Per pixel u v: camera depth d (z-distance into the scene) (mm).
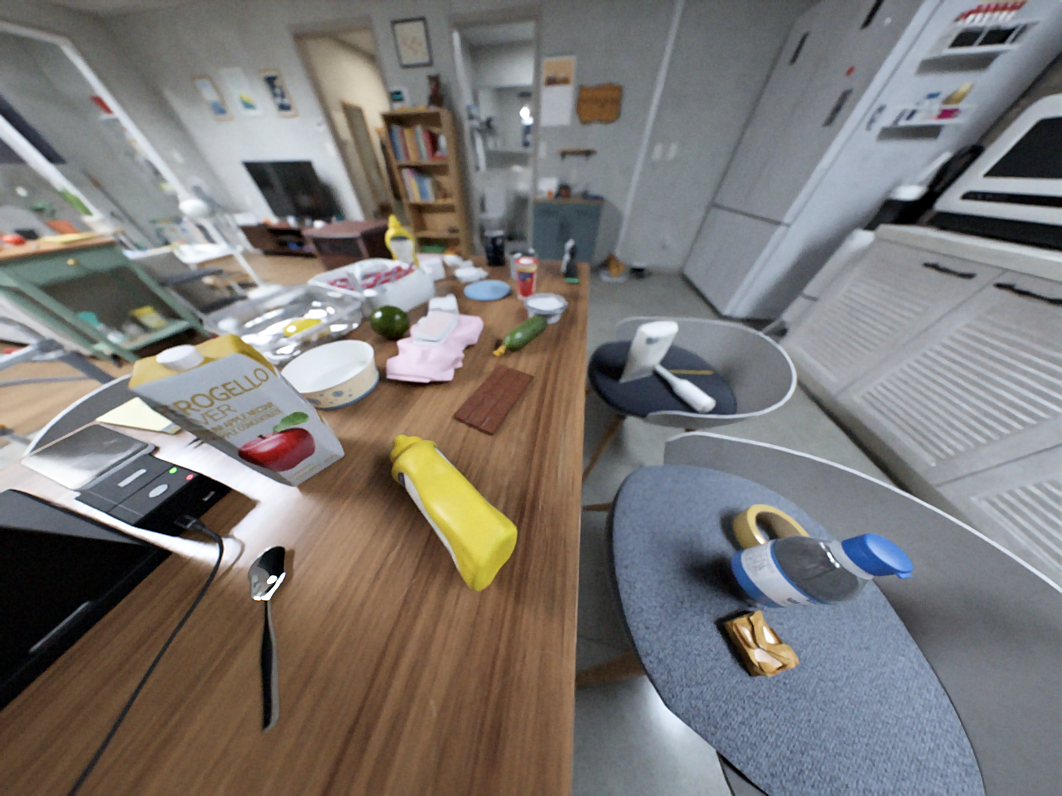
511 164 4016
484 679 190
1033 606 305
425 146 2542
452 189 2913
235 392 215
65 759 166
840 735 300
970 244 882
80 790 157
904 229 1067
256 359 228
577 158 2504
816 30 1544
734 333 820
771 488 536
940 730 302
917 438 958
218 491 290
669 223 2707
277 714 176
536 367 487
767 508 456
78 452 337
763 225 1763
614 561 439
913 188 1124
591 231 2582
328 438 307
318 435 292
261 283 2515
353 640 206
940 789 274
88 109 3191
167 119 3016
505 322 630
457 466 326
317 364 451
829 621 375
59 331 1458
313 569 243
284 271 3205
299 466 289
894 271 1096
